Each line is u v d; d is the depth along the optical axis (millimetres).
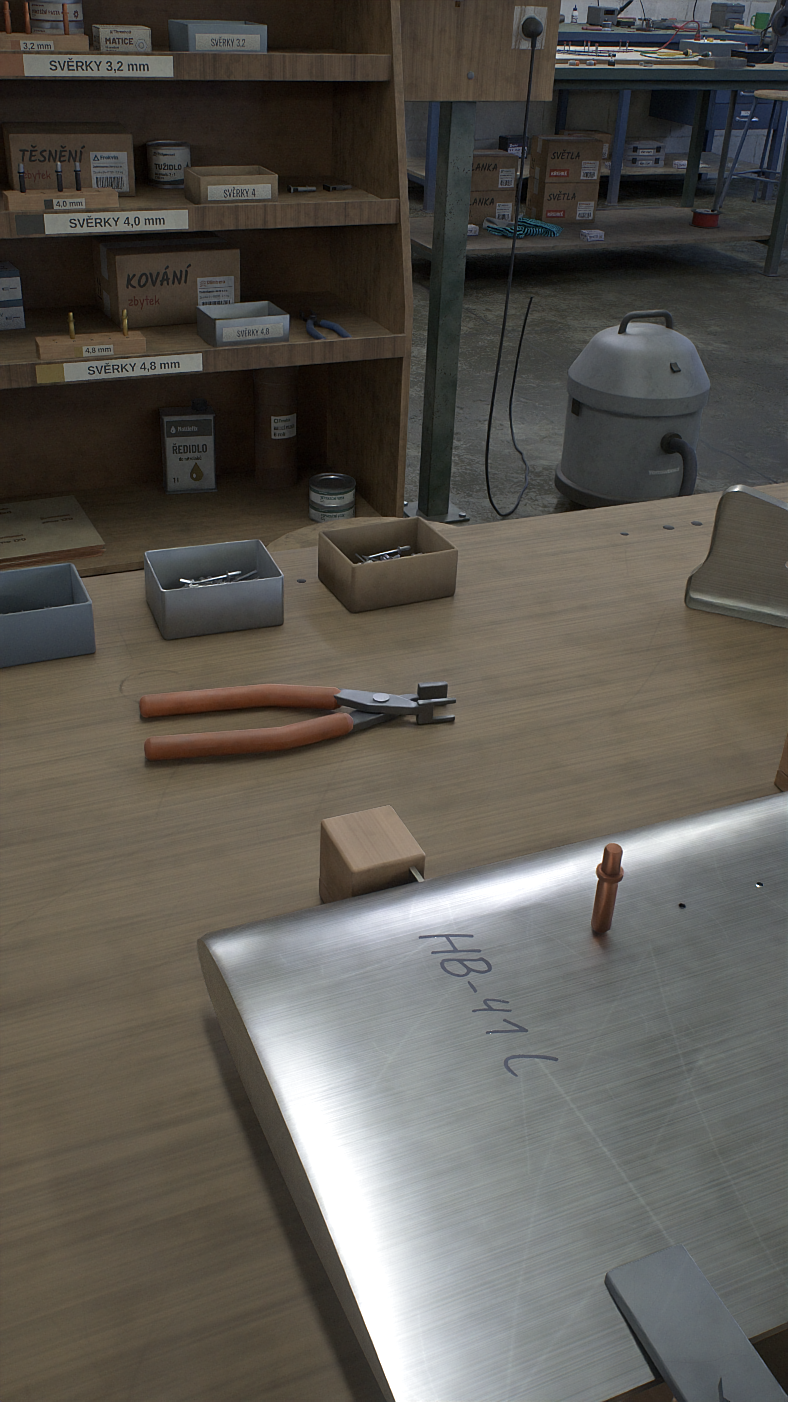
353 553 1012
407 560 956
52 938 640
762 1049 532
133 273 2431
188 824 726
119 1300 473
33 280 2558
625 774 788
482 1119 492
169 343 2405
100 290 2552
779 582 970
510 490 3343
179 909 663
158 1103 553
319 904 671
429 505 3133
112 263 2426
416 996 541
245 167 2406
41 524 2584
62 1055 574
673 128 7825
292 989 540
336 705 830
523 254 5880
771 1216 470
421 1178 469
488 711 846
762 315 5080
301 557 1042
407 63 2571
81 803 738
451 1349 421
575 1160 481
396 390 2569
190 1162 527
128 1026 591
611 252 6003
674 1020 541
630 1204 469
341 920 584
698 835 651
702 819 668
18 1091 555
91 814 730
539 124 7469
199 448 2777
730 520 962
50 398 2687
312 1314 472
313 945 566
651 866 625
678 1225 464
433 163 6575
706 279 5595
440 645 922
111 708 829
